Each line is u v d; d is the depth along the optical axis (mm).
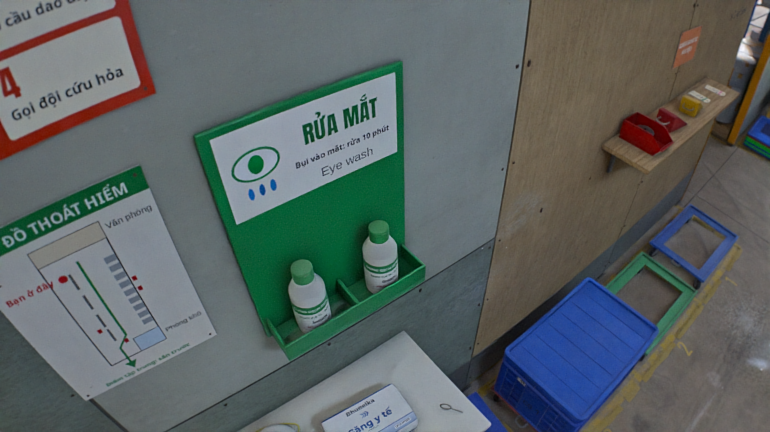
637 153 1476
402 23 751
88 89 504
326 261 949
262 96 671
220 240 768
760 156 3436
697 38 1635
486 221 1296
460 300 1479
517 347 1776
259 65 640
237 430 1119
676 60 1591
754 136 3430
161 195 654
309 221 857
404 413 1084
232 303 865
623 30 1214
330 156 802
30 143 488
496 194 1249
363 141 830
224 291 836
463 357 1805
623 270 2424
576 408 1555
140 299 721
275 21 617
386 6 713
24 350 621
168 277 735
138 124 575
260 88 662
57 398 709
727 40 1956
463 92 940
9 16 399
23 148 484
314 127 747
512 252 1527
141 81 544
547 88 1125
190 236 725
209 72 600
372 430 1054
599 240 2116
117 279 673
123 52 509
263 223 791
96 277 647
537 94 1111
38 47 438
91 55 485
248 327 930
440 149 996
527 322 2084
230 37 590
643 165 1423
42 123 486
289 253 870
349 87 745
